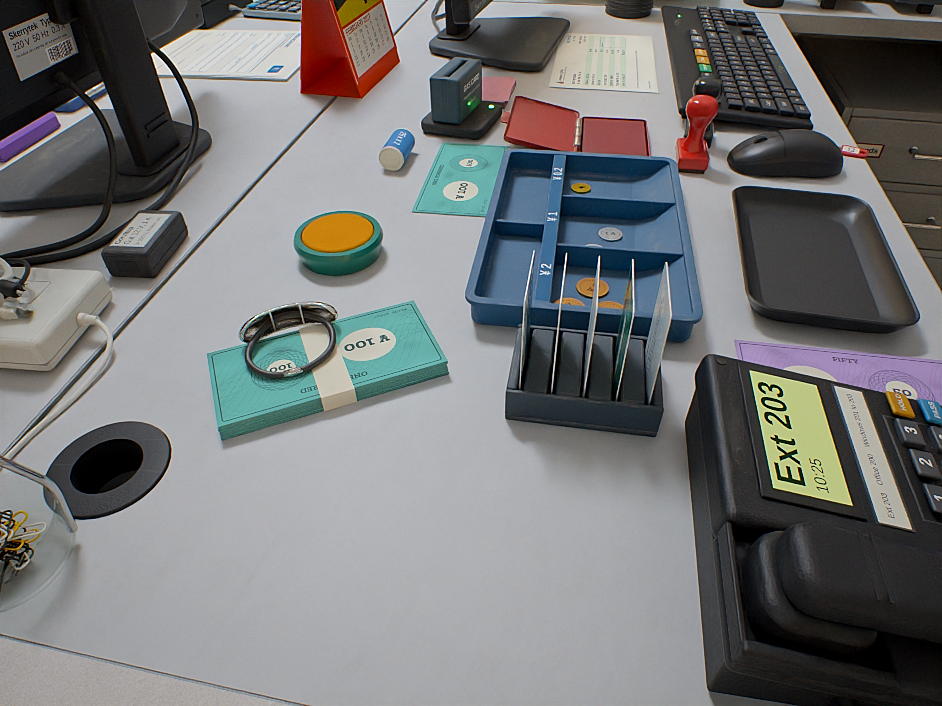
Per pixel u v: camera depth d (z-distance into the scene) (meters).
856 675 0.238
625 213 0.571
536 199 0.605
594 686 0.287
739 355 0.446
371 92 0.828
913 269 0.520
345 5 0.773
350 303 0.498
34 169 0.652
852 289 0.494
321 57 0.851
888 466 0.317
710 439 0.324
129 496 0.365
